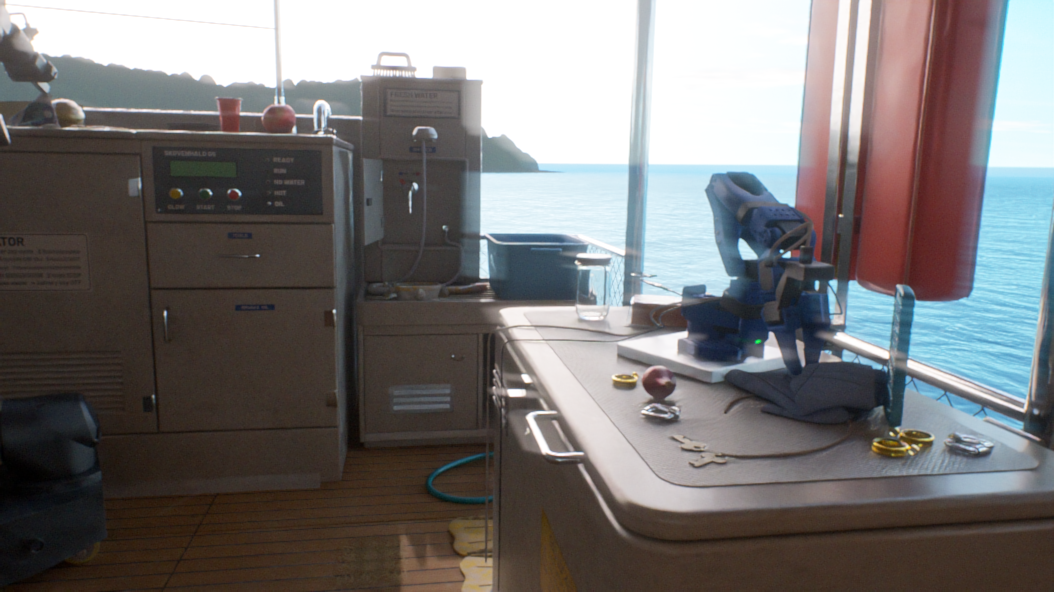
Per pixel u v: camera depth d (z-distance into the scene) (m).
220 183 1.881
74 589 1.522
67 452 1.606
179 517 1.841
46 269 1.851
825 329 0.834
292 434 2.022
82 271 1.865
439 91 2.516
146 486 1.977
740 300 0.904
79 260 1.860
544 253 2.313
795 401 0.764
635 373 0.894
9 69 1.920
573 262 2.359
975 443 0.686
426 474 2.131
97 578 1.564
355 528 1.804
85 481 1.616
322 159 1.916
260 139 1.872
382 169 2.523
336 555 1.677
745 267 0.904
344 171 2.273
